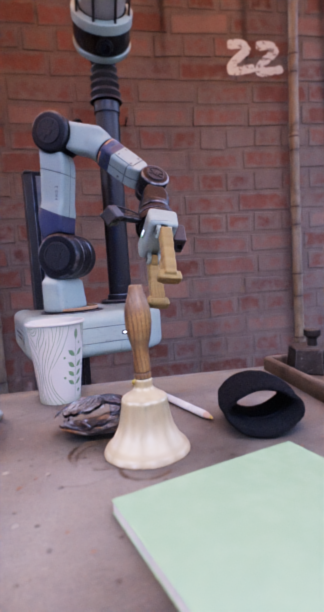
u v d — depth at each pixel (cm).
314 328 61.8
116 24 83.8
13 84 159.0
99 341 74.2
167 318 176.3
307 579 21.6
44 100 161.2
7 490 34.3
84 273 81.3
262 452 35.9
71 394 56.2
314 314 188.0
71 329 54.9
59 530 28.6
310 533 25.1
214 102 172.9
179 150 172.0
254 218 179.6
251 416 45.1
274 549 23.9
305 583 21.3
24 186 88.6
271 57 175.4
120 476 35.3
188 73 170.2
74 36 88.1
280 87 177.3
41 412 53.1
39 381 55.7
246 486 30.6
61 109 162.6
